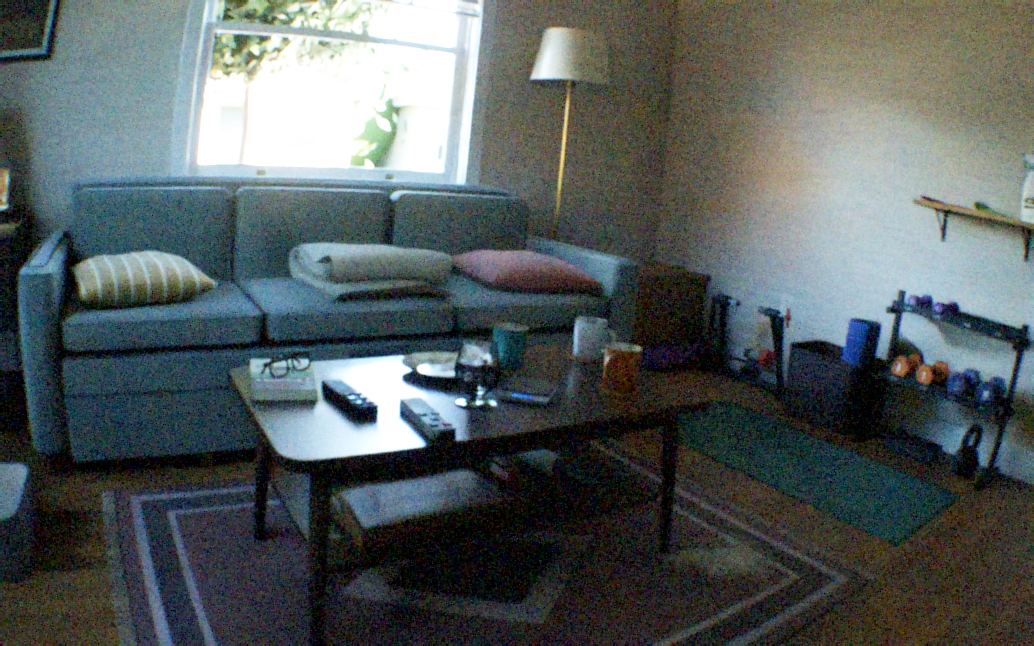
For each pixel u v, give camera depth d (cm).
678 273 354.1
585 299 250.0
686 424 264.2
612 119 358.2
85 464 167.7
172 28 227.1
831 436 261.8
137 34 219.2
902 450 243.1
